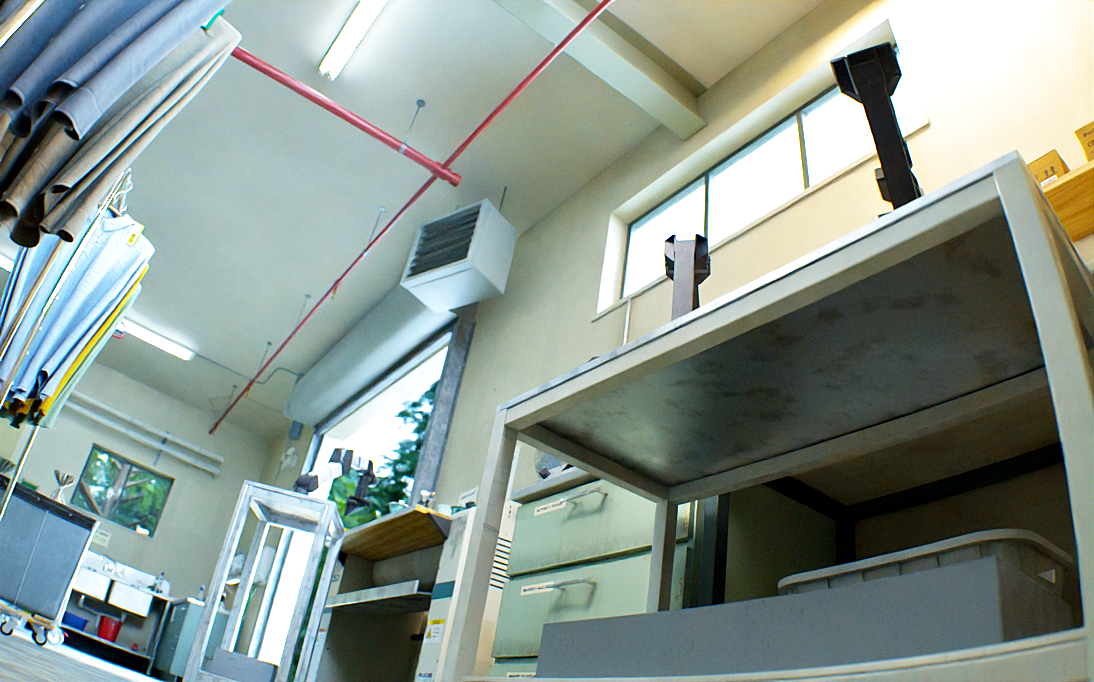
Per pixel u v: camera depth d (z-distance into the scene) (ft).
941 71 7.611
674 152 12.106
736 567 5.277
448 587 7.992
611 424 4.407
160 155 15.498
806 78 9.957
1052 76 6.183
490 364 14.408
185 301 20.981
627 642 3.108
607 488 6.142
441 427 14.666
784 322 3.286
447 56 12.377
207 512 26.944
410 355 18.016
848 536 5.924
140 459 26.007
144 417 26.699
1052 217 2.374
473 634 3.718
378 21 11.893
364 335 18.166
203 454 27.714
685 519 5.199
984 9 7.338
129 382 26.787
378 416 20.856
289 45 12.519
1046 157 5.225
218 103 13.940
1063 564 3.794
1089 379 1.772
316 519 9.350
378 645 10.851
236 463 28.452
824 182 8.543
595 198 13.868
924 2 8.311
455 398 15.045
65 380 6.826
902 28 8.495
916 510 5.727
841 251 2.801
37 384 6.372
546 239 14.922
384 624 11.054
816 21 10.239
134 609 22.143
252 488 8.585
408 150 12.643
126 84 3.304
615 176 13.581
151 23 3.372
